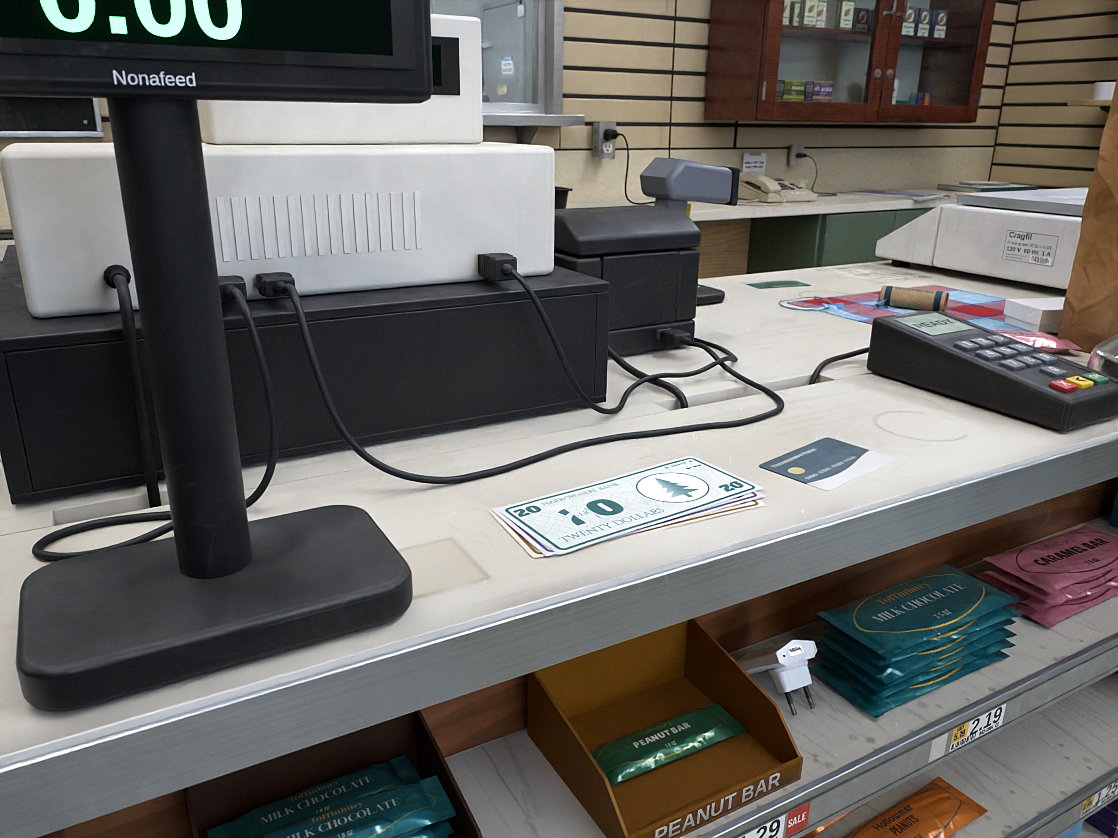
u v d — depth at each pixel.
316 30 0.327
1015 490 0.588
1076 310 0.867
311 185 0.558
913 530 0.541
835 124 2.996
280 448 0.560
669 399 0.704
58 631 0.341
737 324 0.965
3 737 0.314
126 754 0.325
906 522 0.535
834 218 2.645
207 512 0.371
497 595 0.412
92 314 0.522
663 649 0.713
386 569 0.390
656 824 0.559
